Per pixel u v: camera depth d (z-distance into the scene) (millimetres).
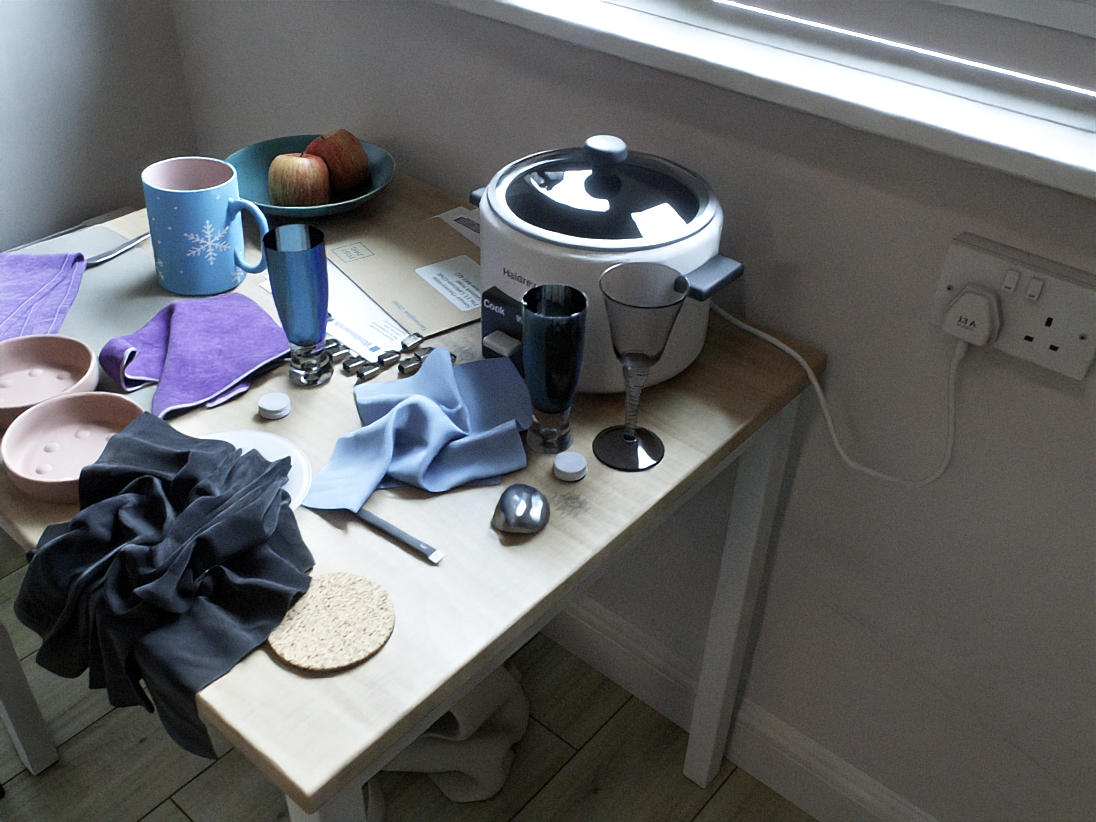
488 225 954
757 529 1200
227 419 973
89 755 1529
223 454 881
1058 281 898
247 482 868
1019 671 1152
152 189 1076
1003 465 1051
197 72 1695
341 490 883
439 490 897
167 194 1071
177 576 771
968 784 1279
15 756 1524
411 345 1066
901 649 1252
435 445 897
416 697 729
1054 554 1058
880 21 1023
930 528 1144
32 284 1120
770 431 1120
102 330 1083
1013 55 958
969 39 976
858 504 1196
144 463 874
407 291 1158
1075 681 1110
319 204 1263
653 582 1508
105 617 778
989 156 843
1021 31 944
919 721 1285
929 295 1021
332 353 1048
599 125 1196
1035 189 909
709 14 1085
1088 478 997
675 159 1148
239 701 722
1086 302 890
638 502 897
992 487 1070
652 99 1132
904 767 1339
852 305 1083
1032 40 941
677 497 933
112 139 1675
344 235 1268
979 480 1077
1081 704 1118
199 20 1625
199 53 1666
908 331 1053
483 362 1012
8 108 1530
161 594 760
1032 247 934
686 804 1493
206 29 1624
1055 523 1042
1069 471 1007
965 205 957
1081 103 908
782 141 1051
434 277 1184
